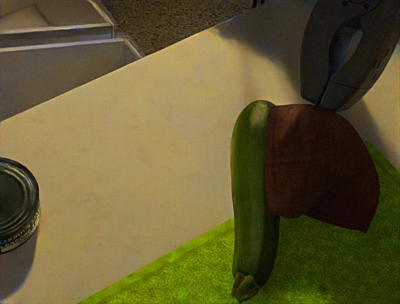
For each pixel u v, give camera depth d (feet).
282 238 2.575
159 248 2.540
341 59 2.485
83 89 2.881
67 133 2.767
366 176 2.577
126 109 2.844
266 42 3.072
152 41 7.563
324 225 2.613
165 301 2.424
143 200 2.636
